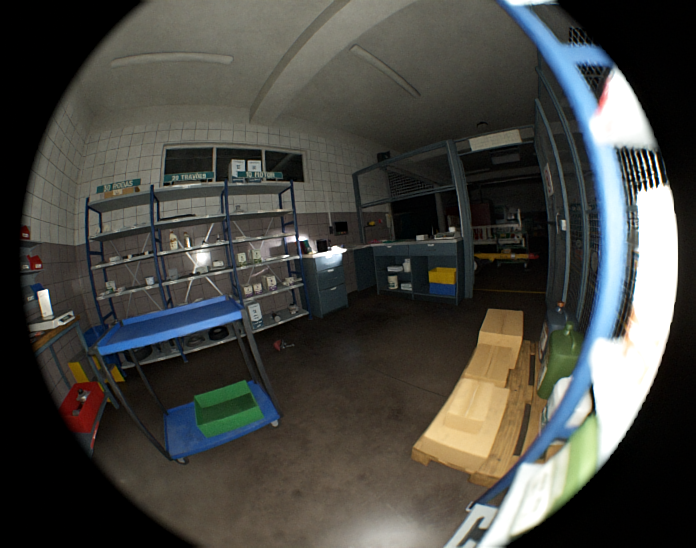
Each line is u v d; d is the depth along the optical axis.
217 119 2.042
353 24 0.946
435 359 1.433
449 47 1.301
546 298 1.663
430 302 2.722
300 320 2.700
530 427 0.415
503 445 0.410
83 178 0.724
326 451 0.720
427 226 9.577
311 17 0.942
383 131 3.906
